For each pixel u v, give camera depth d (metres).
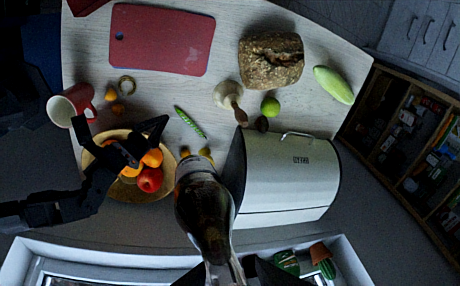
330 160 0.591
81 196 0.237
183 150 0.550
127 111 0.461
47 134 0.691
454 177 0.833
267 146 0.530
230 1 0.363
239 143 0.521
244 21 0.395
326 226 0.723
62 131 0.745
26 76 0.323
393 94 1.331
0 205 0.152
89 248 0.408
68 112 0.356
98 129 0.468
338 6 1.030
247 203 0.494
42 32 0.468
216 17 0.379
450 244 0.738
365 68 0.525
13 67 0.298
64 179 0.552
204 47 0.407
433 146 0.836
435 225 0.890
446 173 0.895
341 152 1.444
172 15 0.351
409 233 0.776
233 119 0.543
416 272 0.550
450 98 0.714
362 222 0.788
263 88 0.442
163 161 0.544
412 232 0.788
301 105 0.562
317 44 0.456
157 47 0.384
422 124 1.084
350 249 0.648
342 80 0.454
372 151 1.270
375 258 0.607
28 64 0.311
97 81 0.397
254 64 0.392
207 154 0.572
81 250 0.398
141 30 0.354
